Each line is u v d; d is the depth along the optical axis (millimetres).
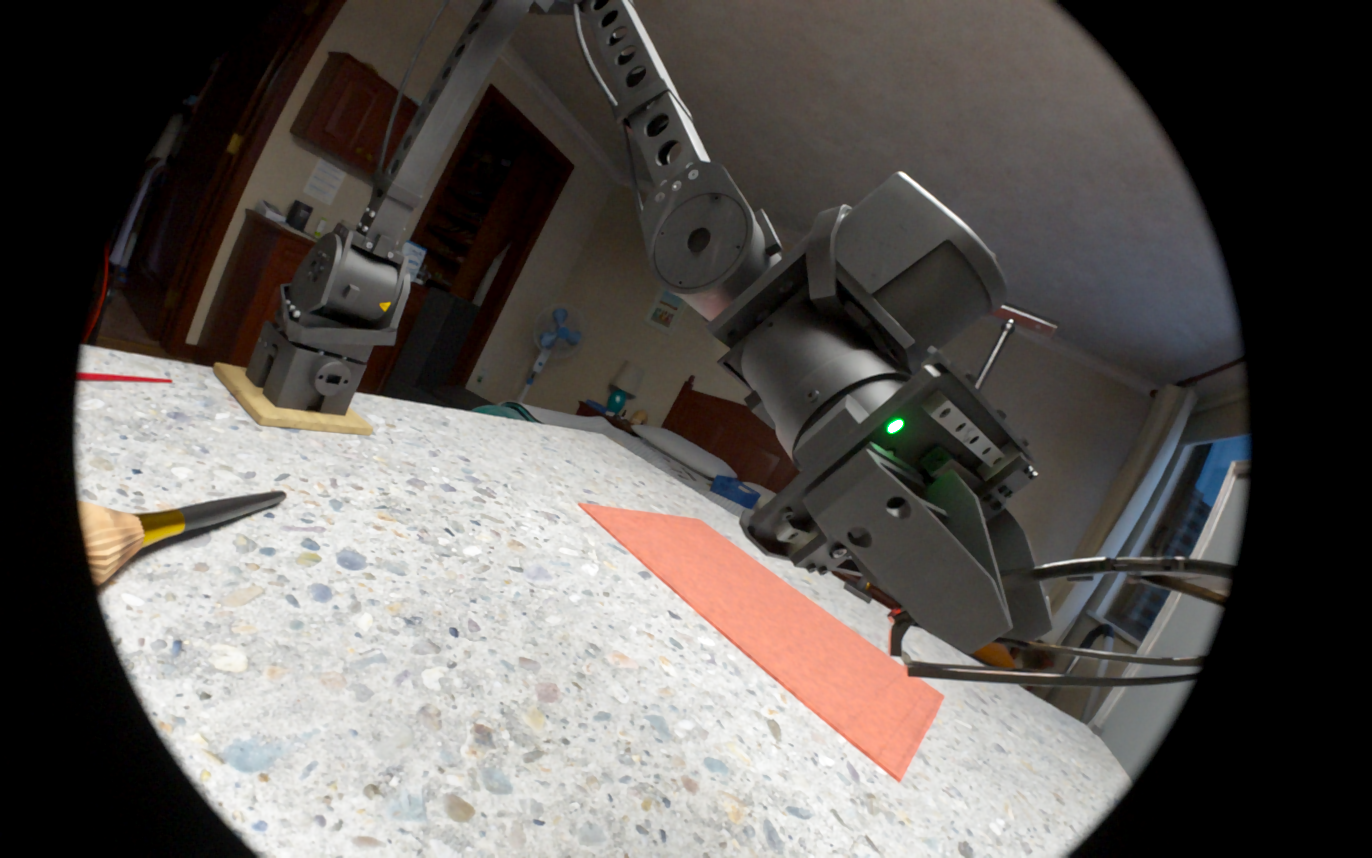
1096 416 2815
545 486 727
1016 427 2990
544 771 265
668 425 3810
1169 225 1493
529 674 338
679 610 555
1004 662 2406
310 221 2468
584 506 714
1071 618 2274
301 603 287
